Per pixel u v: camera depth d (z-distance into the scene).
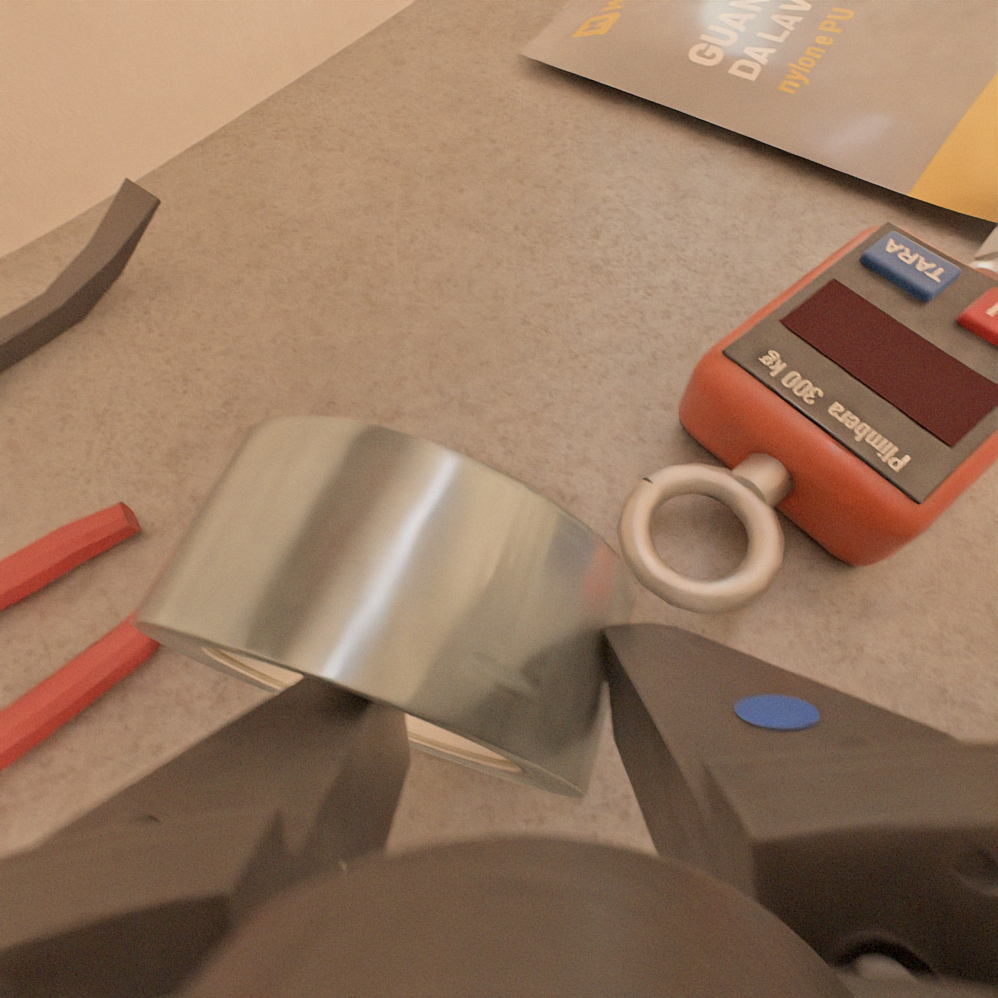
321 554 0.115
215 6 0.363
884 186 0.303
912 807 0.056
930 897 0.055
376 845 0.104
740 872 0.058
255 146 0.338
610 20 0.347
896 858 0.055
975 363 0.211
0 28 0.314
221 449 0.254
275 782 0.086
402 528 0.117
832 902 0.055
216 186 0.325
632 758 0.116
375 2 0.435
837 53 0.320
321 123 0.346
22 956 0.055
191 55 0.366
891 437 0.199
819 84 0.313
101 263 0.279
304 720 0.106
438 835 0.192
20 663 0.218
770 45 0.326
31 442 0.258
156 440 0.257
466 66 0.366
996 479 0.242
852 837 0.054
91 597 0.228
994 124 0.297
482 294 0.289
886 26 0.325
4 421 0.262
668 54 0.331
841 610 0.220
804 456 0.204
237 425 0.259
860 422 0.201
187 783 0.089
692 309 0.282
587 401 0.261
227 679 0.214
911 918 0.055
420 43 0.377
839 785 0.060
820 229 0.302
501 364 0.271
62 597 0.228
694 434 0.242
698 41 0.331
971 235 0.298
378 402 0.263
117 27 0.338
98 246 0.282
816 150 0.311
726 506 0.239
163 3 0.347
